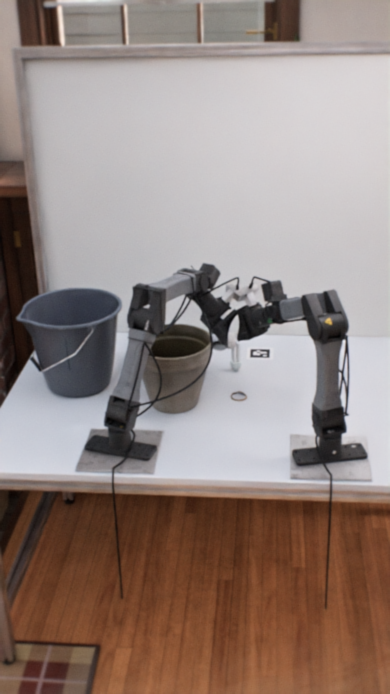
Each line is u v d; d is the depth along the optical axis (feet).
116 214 10.061
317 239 9.946
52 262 10.400
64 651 9.355
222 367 9.810
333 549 10.726
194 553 10.738
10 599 9.064
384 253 9.937
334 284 10.159
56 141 9.765
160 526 11.226
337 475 7.844
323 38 10.596
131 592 10.158
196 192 9.853
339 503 11.543
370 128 9.356
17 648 9.413
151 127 9.590
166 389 8.720
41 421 8.888
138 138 9.656
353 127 9.370
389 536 10.913
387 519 11.214
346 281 10.128
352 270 10.063
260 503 11.594
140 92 9.439
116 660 9.245
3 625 8.976
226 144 9.586
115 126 9.625
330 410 7.938
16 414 9.027
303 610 9.816
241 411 8.945
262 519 11.291
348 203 9.731
